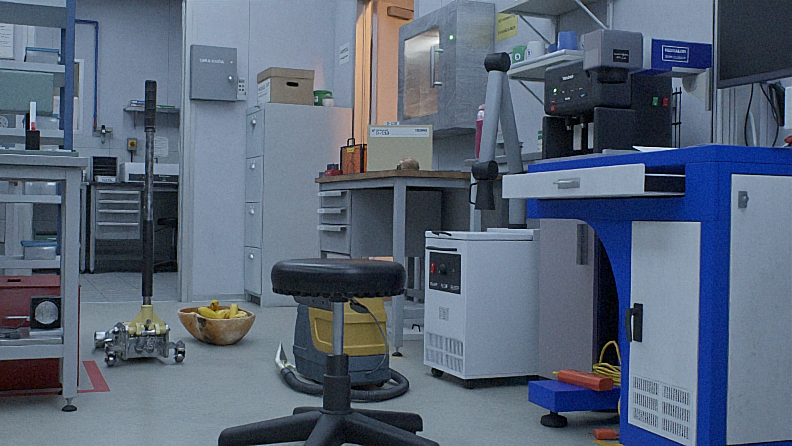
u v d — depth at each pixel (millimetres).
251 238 6028
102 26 9278
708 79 2535
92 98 9246
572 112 2967
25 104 2743
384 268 2088
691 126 3033
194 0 6074
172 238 9151
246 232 6161
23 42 5661
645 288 2101
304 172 5938
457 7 4224
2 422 2536
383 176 3967
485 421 2663
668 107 2904
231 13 6175
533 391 2664
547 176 2331
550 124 3079
